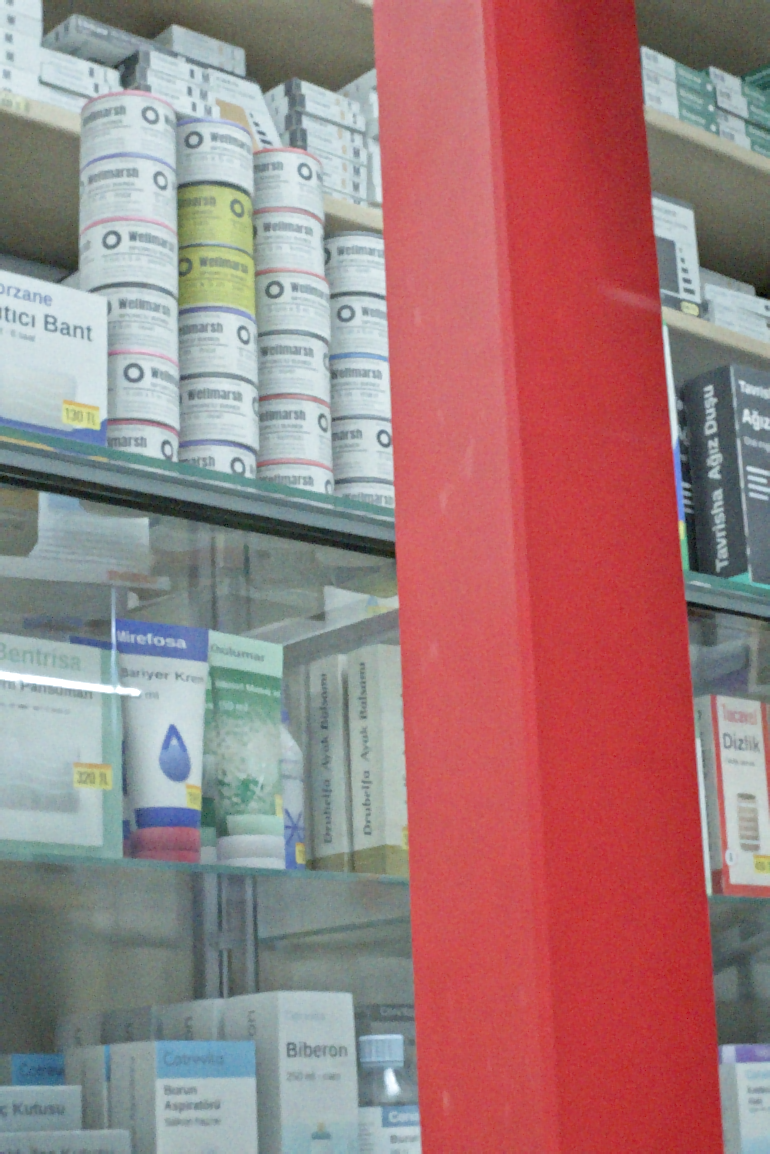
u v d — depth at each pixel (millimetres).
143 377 1461
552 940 329
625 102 385
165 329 1486
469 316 364
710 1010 343
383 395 1633
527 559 345
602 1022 330
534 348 357
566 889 333
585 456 358
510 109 368
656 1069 334
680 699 356
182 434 1509
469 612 354
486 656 349
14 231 2533
